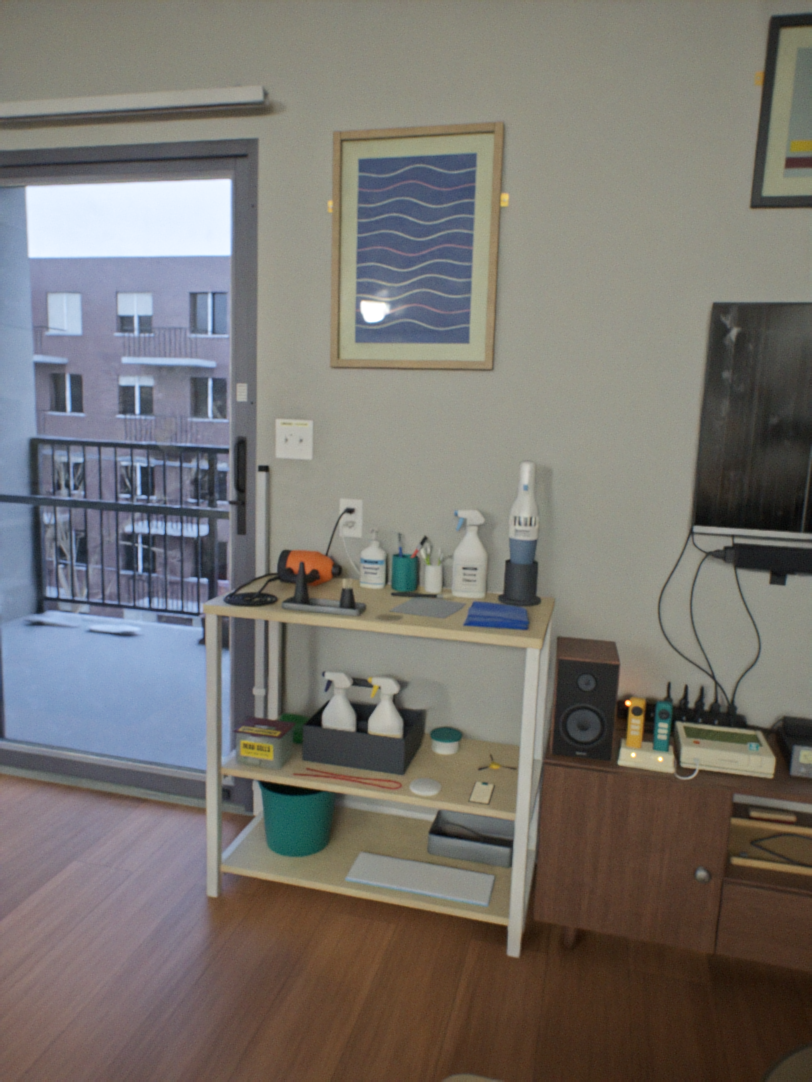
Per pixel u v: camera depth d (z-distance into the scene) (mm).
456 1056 1593
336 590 2151
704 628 2086
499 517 2177
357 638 2335
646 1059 1604
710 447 1938
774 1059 1616
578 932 1994
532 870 2143
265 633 2379
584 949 1931
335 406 2246
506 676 2239
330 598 2056
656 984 1820
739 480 1933
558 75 1975
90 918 1975
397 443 2217
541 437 2117
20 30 2313
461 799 1916
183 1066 1543
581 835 1816
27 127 2353
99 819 2447
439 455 2193
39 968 1795
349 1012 1699
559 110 1987
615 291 2017
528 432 2124
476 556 2103
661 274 1985
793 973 1874
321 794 2099
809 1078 1565
